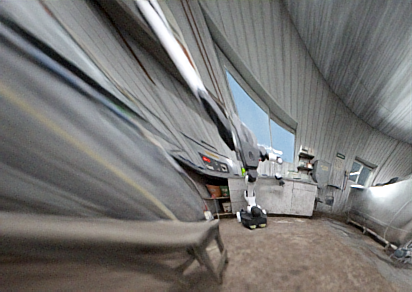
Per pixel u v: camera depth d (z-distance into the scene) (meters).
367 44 1.235
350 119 1.562
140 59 1.203
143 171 0.579
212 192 1.489
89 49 0.988
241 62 1.214
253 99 1.329
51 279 0.538
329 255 1.086
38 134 0.506
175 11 1.143
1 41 0.487
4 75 0.483
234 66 1.255
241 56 1.204
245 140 0.835
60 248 0.306
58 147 0.517
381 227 1.420
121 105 0.874
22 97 0.491
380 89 1.419
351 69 1.307
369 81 1.367
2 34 0.468
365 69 1.314
